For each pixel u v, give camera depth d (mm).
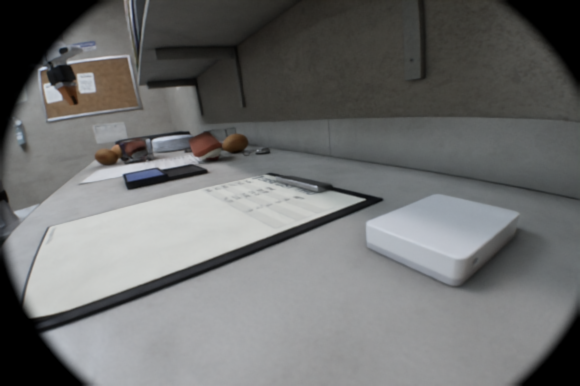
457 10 284
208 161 644
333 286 151
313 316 129
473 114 318
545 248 162
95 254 201
